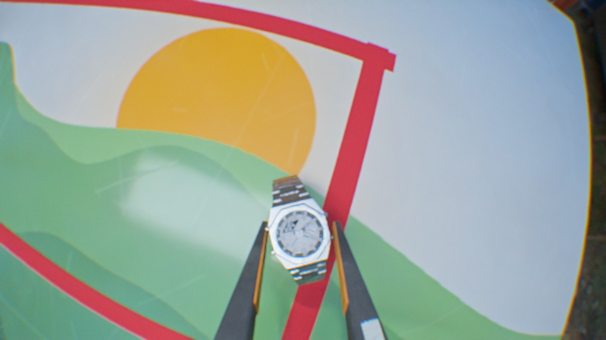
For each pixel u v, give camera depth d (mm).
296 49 266
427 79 274
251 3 272
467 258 249
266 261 235
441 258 247
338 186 249
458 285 244
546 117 286
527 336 241
